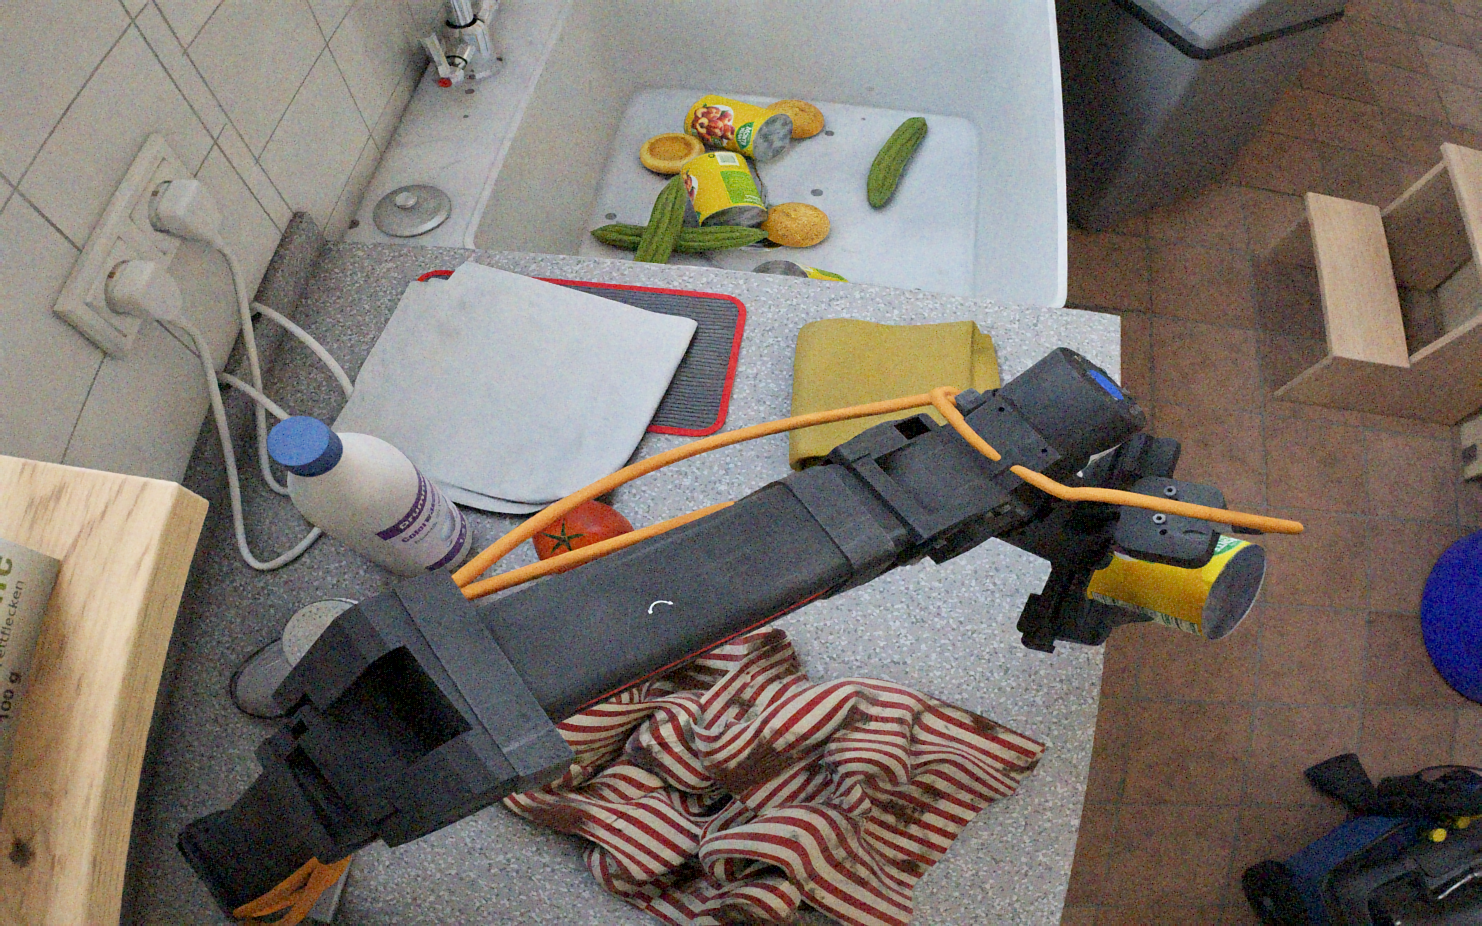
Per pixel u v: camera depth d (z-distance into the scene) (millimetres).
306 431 518
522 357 803
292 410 793
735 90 1358
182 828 658
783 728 638
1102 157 1717
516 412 785
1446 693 1561
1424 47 2220
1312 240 1660
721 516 418
